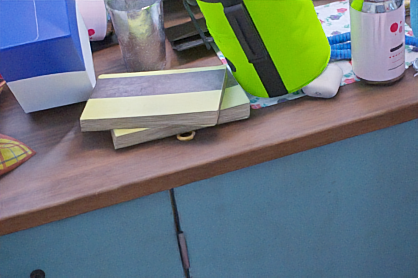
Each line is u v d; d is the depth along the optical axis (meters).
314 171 1.058
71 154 1.032
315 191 1.074
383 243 1.155
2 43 0.943
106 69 1.189
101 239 1.021
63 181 0.990
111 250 1.033
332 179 1.072
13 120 1.113
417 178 1.112
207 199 1.034
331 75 1.058
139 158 1.007
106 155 1.021
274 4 0.981
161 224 1.034
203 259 1.080
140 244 1.041
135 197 0.984
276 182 1.050
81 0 1.208
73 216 0.993
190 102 1.017
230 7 0.969
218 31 1.022
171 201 1.047
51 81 1.038
